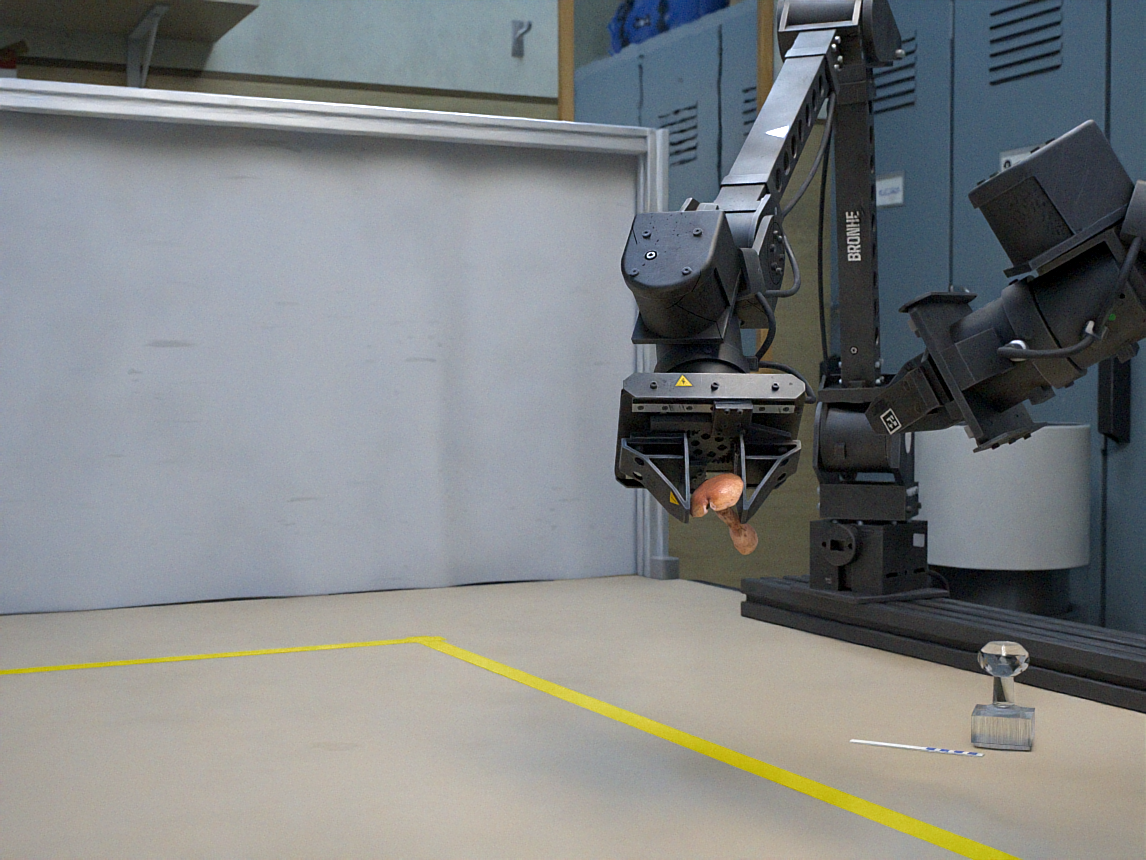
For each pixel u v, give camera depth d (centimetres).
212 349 184.0
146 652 149.5
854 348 153.2
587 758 107.7
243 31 258.1
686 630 162.1
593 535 205.4
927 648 144.1
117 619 169.9
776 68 299.7
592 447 205.4
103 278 177.6
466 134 191.6
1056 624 140.6
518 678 136.2
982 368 86.0
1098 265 85.2
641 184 204.7
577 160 203.7
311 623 167.0
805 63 132.1
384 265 191.9
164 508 182.0
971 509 215.7
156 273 180.9
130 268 179.3
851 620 155.3
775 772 103.7
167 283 181.5
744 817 93.2
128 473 179.5
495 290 199.4
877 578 153.7
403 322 192.9
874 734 114.8
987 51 260.2
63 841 88.6
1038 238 85.4
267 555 187.4
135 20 239.7
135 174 179.4
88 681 135.2
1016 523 213.9
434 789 99.6
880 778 102.2
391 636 158.6
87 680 135.7
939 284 272.3
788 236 301.9
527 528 202.2
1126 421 232.6
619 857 85.5
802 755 108.5
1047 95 247.7
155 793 98.8
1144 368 230.3
